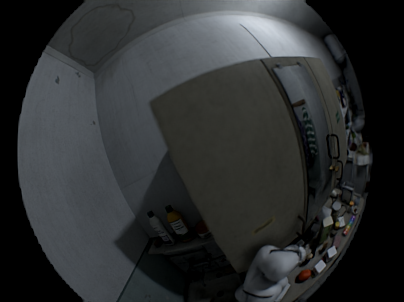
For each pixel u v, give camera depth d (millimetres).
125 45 520
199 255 612
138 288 232
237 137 195
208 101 193
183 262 624
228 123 194
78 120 393
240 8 411
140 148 592
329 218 194
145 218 618
